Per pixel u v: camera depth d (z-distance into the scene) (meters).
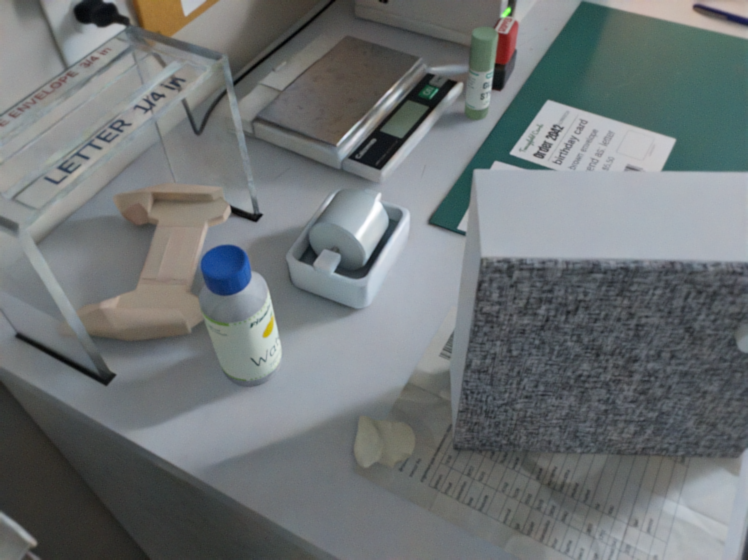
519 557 0.438
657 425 0.445
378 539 0.448
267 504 0.465
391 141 0.685
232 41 0.775
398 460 0.470
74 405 0.518
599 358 0.388
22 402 0.657
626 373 0.399
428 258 0.606
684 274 0.330
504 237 0.343
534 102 0.748
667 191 0.362
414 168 0.684
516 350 0.385
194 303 0.551
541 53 0.813
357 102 0.704
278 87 0.733
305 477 0.477
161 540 0.838
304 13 0.884
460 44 0.829
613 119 0.725
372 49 0.768
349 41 0.780
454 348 0.489
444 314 0.566
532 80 0.774
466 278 0.408
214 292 0.449
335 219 0.546
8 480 0.711
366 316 0.566
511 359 0.392
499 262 0.332
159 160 0.701
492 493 0.466
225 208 0.621
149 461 0.562
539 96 0.754
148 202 0.620
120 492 0.740
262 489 0.472
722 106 0.736
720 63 0.788
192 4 0.683
